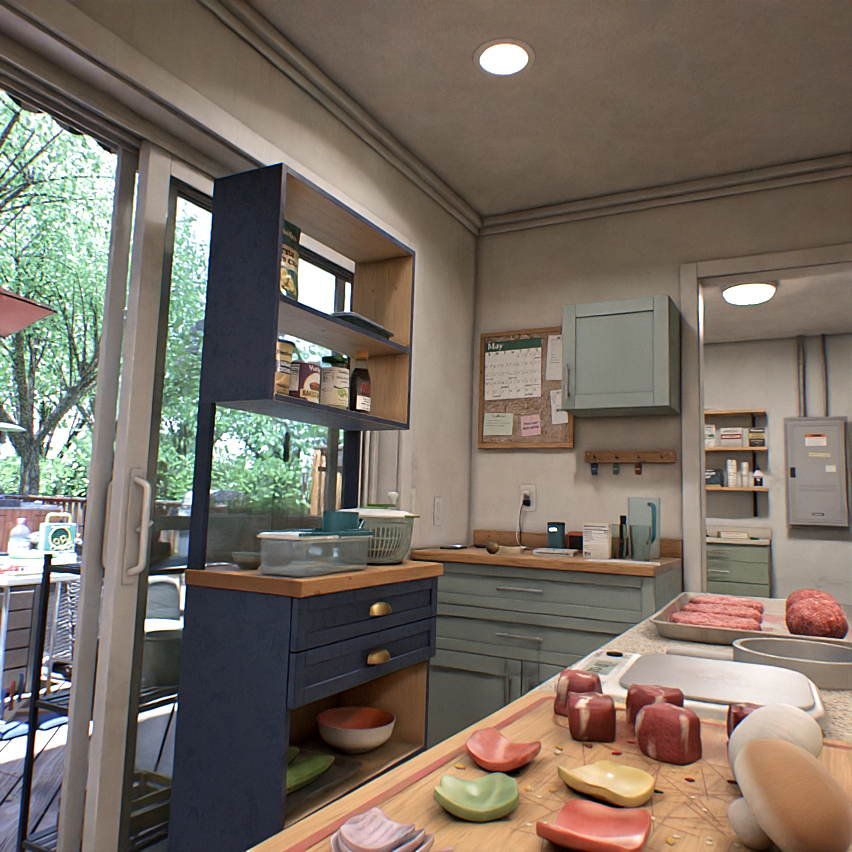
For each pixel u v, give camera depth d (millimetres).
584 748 421
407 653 1998
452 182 3033
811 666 675
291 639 1574
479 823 317
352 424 2173
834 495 5108
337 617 1716
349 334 2057
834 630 863
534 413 3170
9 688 3739
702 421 2909
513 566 2543
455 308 3206
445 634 2639
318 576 1662
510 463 3220
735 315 4912
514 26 2037
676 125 2530
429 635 2119
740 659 731
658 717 409
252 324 1737
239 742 1606
